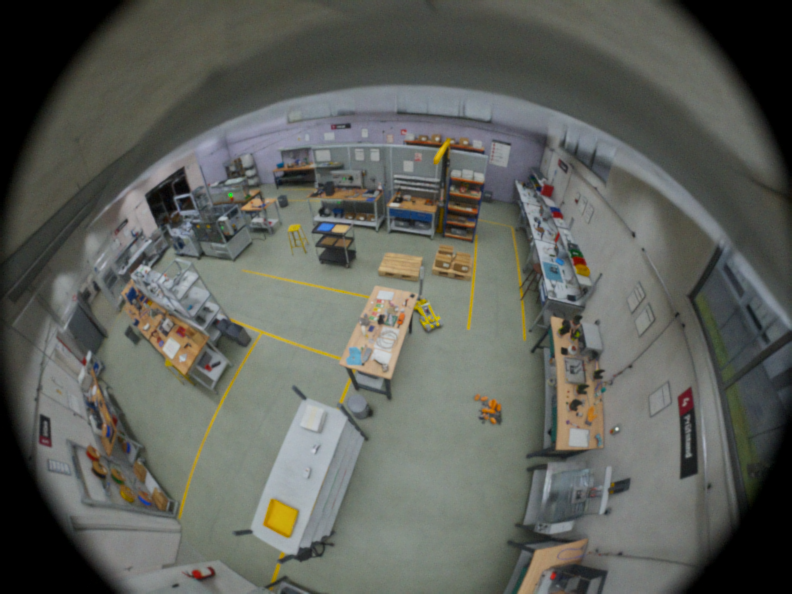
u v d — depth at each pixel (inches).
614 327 91.85
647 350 61.97
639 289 73.80
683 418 27.80
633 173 71.79
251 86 4.86
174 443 91.47
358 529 79.74
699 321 32.85
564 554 37.10
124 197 144.32
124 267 172.29
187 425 103.75
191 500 67.26
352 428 83.28
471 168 189.71
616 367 82.57
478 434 114.32
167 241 269.23
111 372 108.31
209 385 126.86
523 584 31.36
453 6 18.77
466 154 181.42
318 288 187.61
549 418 108.10
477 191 196.40
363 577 57.89
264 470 96.33
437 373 140.25
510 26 2.46
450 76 4.13
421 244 225.00
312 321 165.98
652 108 2.02
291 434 68.52
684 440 22.55
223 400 121.36
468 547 70.35
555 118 4.11
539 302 176.59
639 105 2.29
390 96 5.10
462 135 248.17
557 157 185.32
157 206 256.46
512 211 278.75
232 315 168.60
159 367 128.56
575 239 151.44
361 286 188.60
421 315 169.50
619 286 91.98
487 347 151.28
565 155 164.95
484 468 101.10
